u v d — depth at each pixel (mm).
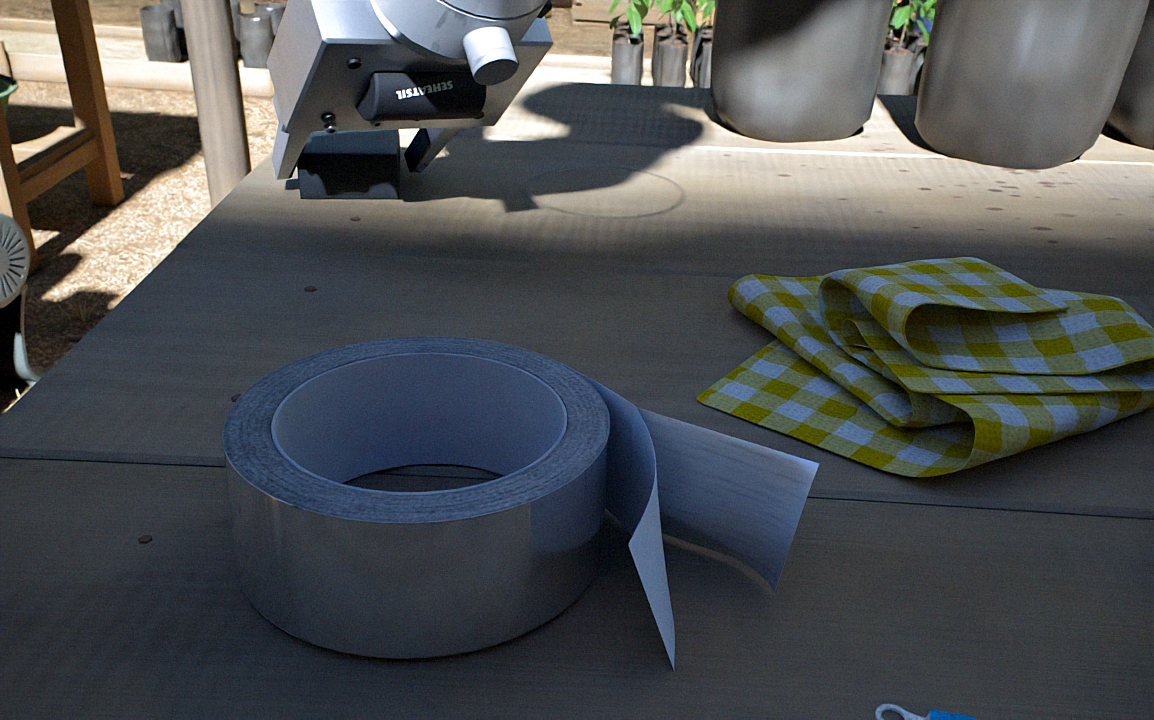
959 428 377
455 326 436
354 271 482
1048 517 334
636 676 266
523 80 510
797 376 407
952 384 366
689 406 385
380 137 578
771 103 675
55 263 2436
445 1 412
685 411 382
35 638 271
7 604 282
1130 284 501
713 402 386
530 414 322
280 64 484
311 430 313
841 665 273
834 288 436
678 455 299
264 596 272
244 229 521
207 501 323
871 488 344
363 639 262
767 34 659
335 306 448
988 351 392
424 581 254
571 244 522
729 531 300
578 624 281
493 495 258
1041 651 281
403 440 338
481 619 264
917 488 345
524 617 271
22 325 1873
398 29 431
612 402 310
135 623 277
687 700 260
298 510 251
